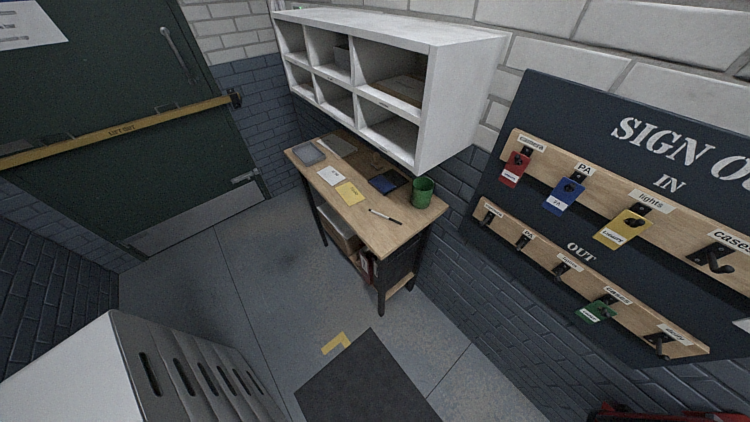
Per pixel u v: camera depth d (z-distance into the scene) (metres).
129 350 0.567
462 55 0.398
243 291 1.513
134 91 1.101
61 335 0.983
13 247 0.986
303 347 1.293
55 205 1.123
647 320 0.472
